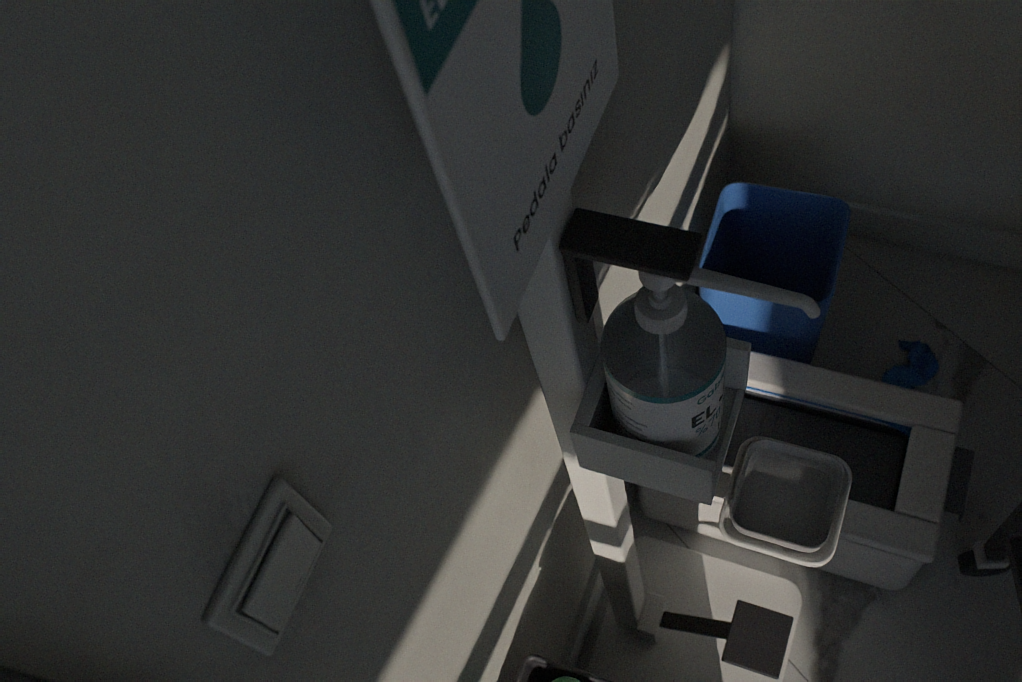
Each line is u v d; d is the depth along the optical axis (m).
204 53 0.376
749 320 1.482
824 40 1.419
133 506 0.402
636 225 0.568
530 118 0.461
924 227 1.681
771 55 1.482
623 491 1.012
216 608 0.471
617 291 1.158
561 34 0.473
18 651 0.358
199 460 0.438
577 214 0.579
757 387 1.451
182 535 0.440
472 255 0.438
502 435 0.864
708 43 1.314
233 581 0.478
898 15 1.334
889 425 1.415
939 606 1.429
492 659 1.025
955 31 1.323
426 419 0.685
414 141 0.563
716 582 1.487
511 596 1.036
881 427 1.427
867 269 1.734
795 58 1.470
